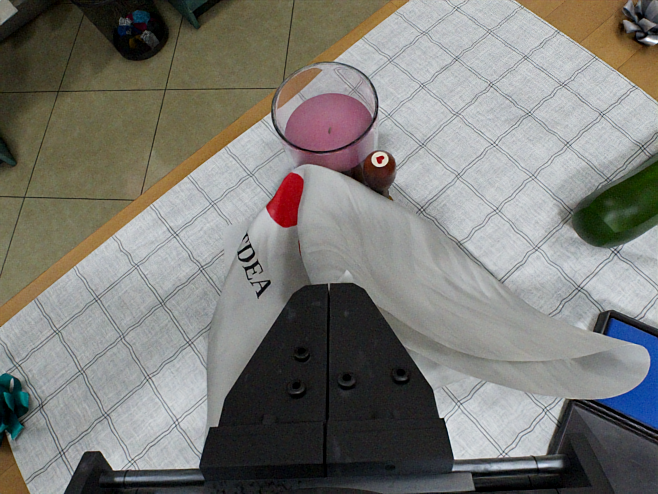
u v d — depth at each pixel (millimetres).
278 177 399
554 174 370
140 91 1593
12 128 1610
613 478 293
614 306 331
